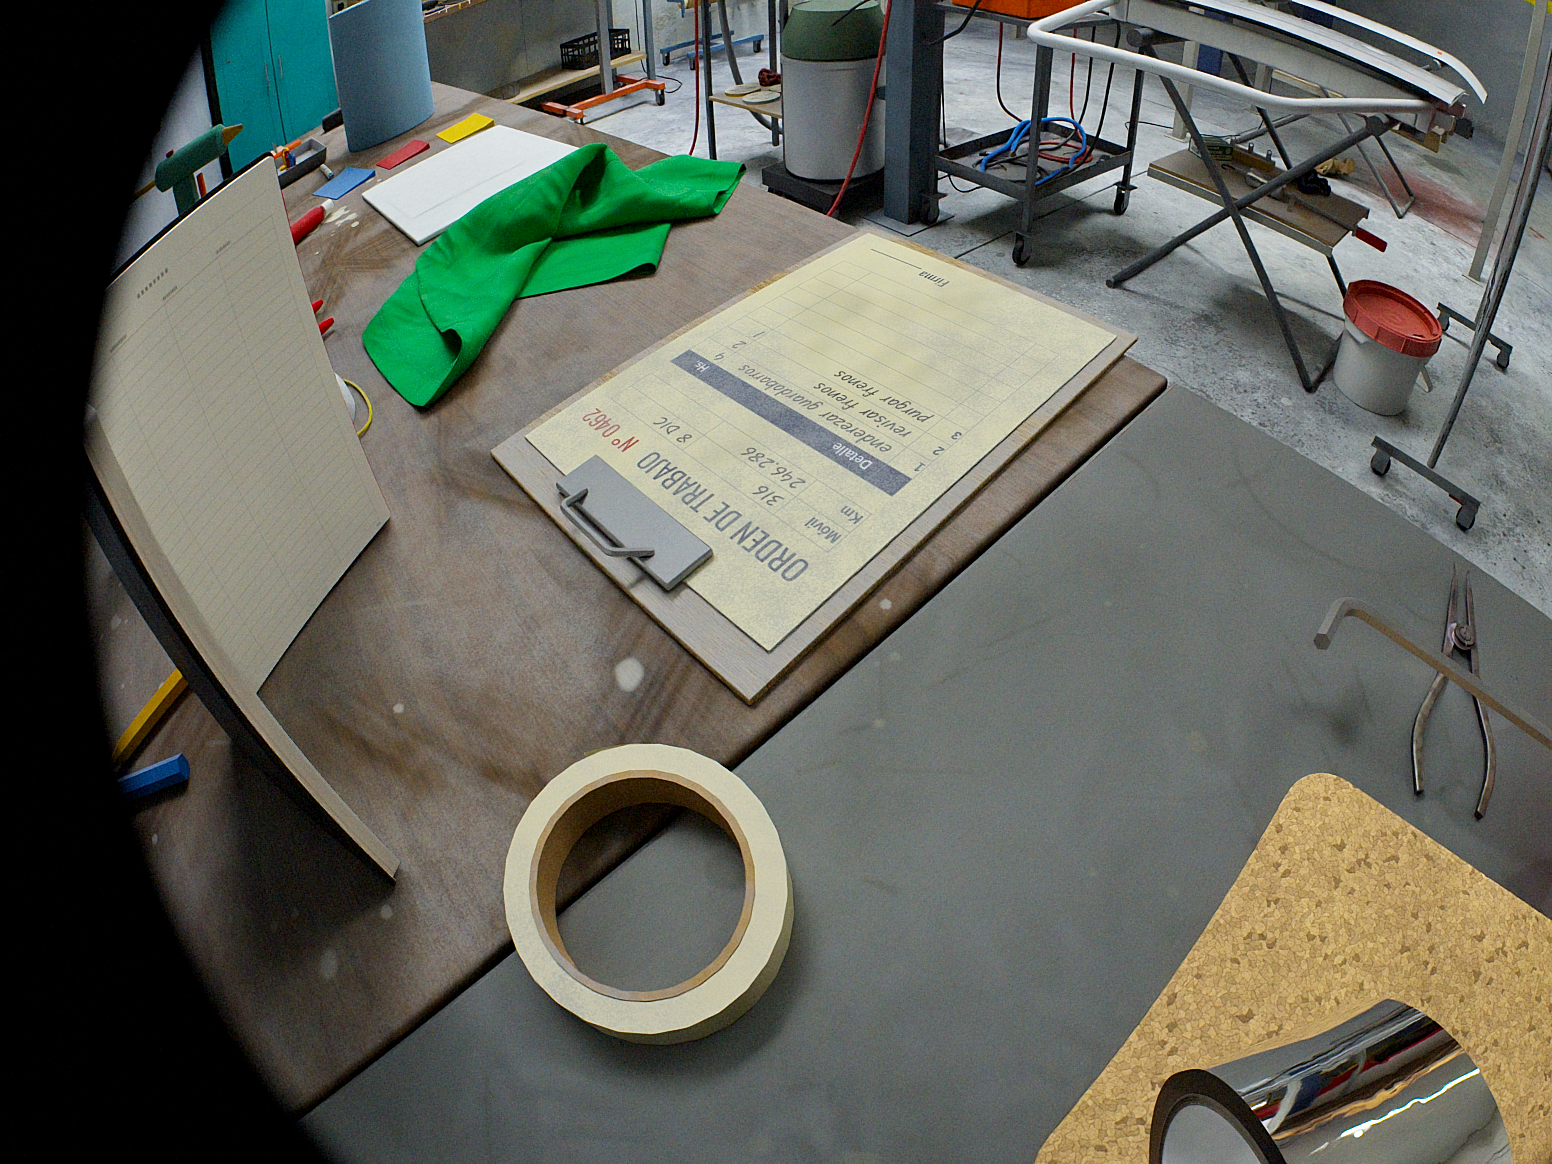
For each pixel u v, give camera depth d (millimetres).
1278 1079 129
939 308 504
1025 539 372
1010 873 260
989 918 248
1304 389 2118
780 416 420
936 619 338
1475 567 371
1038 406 436
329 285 565
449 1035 190
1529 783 275
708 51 2740
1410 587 359
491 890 234
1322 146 4006
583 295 522
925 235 2630
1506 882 243
